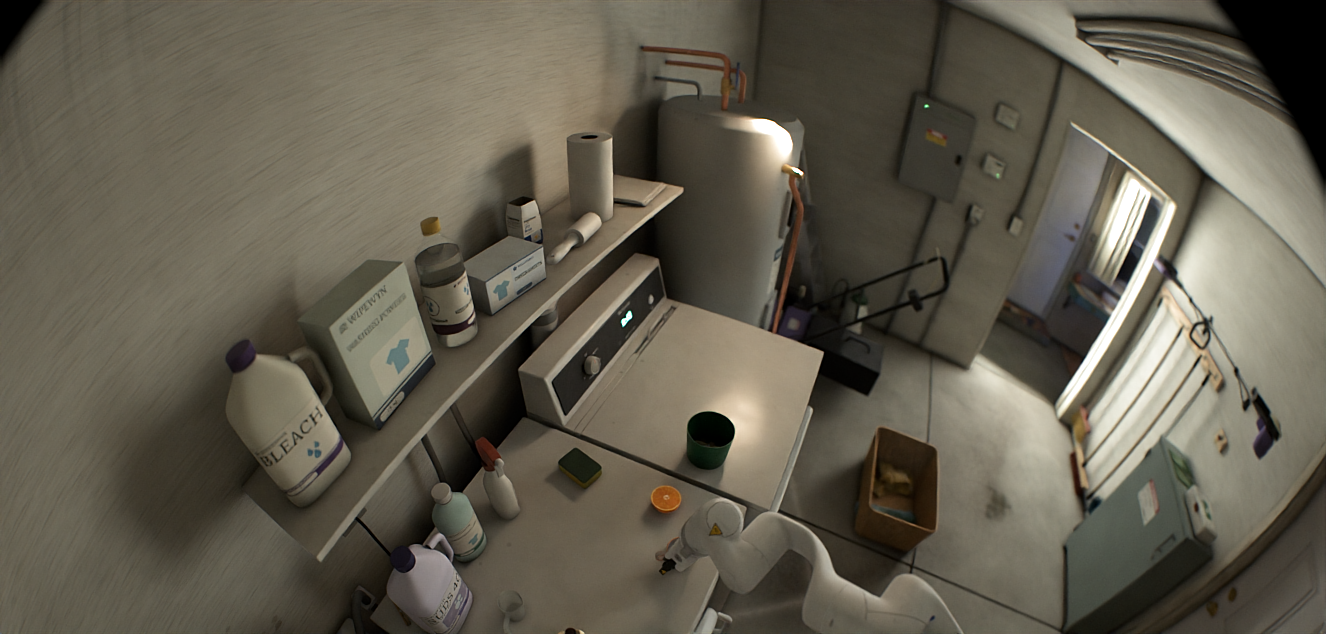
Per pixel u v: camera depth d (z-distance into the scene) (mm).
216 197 424
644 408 1383
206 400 556
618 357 1508
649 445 1306
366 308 624
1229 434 856
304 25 363
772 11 1778
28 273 167
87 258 261
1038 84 1253
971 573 2033
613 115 1249
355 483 685
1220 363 925
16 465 219
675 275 1720
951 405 2718
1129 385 1888
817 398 2703
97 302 305
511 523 1166
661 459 1279
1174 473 1143
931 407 2698
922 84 1718
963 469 2415
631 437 1321
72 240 223
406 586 826
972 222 2157
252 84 363
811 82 2064
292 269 623
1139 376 1770
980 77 1466
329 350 613
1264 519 533
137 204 303
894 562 2091
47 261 194
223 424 604
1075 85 1078
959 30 1305
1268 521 502
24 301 176
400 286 675
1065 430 2642
